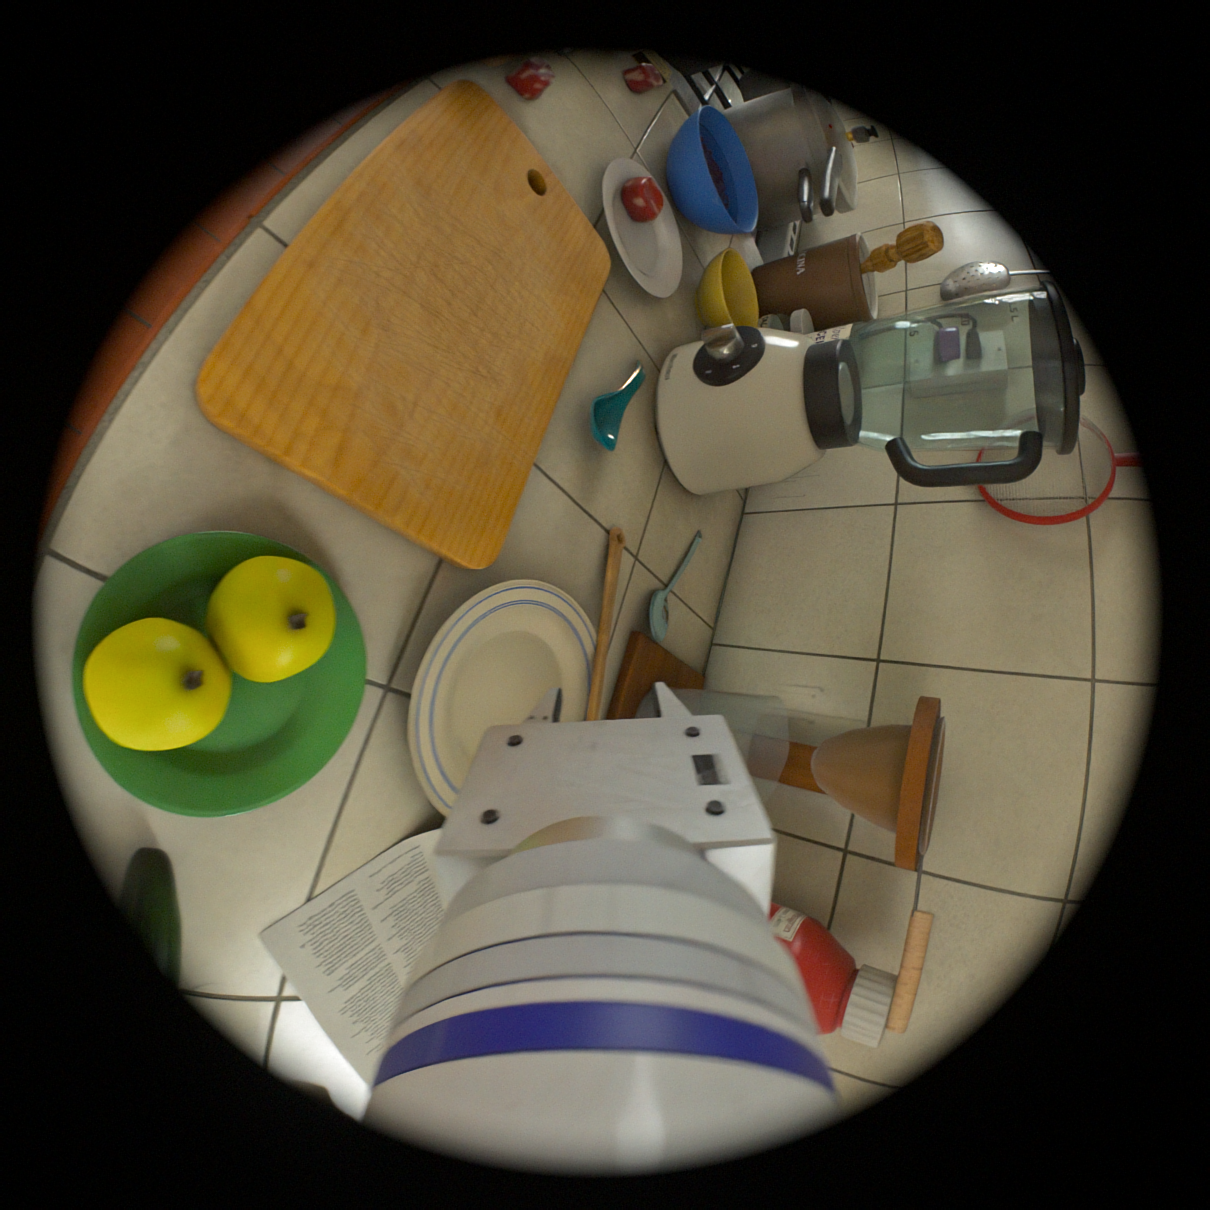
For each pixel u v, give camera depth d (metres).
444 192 0.289
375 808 0.299
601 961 0.081
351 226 0.247
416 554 0.314
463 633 0.325
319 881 0.271
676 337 0.540
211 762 0.221
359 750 0.290
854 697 0.511
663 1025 0.071
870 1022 0.308
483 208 0.313
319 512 0.266
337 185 0.250
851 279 0.600
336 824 0.281
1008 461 0.333
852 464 0.621
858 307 0.623
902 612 0.515
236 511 0.233
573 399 0.418
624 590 0.489
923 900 0.400
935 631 0.487
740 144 0.518
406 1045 0.077
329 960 0.274
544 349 0.367
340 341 0.251
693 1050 0.067
